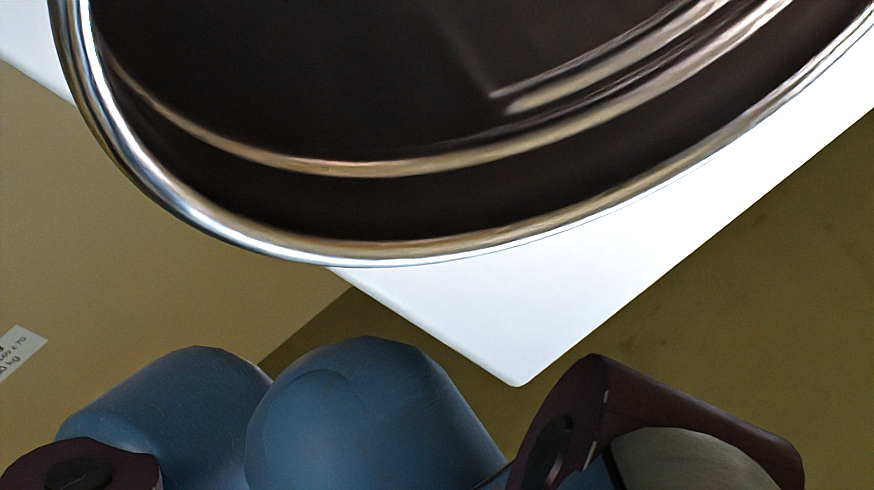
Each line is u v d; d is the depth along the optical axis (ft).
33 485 0.629
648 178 0.706
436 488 0.566
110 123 0.561
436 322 1.588
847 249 4.879
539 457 0.503
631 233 1.619
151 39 0.670
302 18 0.741
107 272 4.440
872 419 4.698
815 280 4.894
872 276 4.822
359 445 0.557
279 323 4.870
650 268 1.671
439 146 0.707
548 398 0.521
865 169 4.927
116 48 0.631
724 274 5.025
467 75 0.737
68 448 0.648
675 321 5.049
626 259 1.644
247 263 4.641
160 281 4.547
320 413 0.561
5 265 4.270
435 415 0.569
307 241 0.645
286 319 4.870
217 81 0.684
